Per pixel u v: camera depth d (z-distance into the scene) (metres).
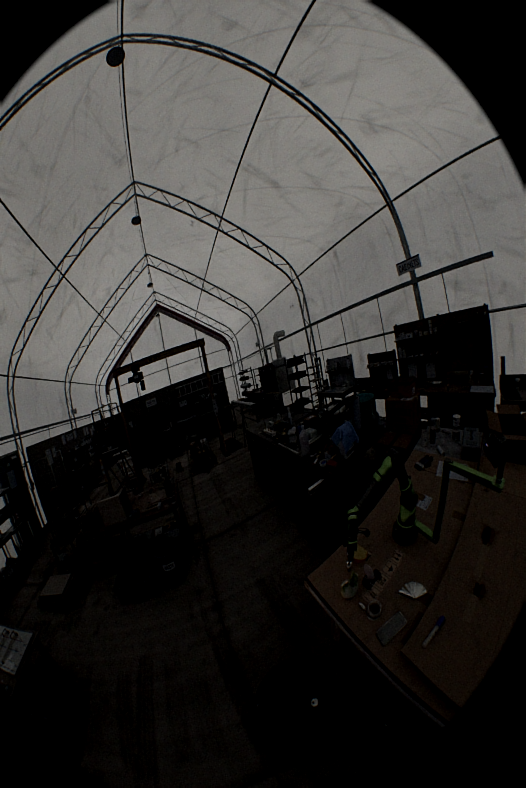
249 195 3.998
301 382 7.280
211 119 2.339
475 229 0.943
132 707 0.568
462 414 1.543
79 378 7.661
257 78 1.469
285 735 0.426
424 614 0.322
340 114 1.568
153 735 0.403
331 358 5.482
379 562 0.714
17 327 2.703
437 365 2.217
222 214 4.553
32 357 3.799
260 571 1.938
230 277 7.723
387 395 3.004
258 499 3.337
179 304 11.918
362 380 4.134
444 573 0.400
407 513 0.713
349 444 1.731
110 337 9.130
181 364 13.540
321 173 2.797
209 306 10.911
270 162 3.017
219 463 5.442
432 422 1.225
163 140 2.802
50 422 4.872
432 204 1.553
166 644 1.219
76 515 2.594
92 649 0.959
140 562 2.086
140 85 1.463
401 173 1.746
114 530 2.010
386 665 0.287
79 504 4.604
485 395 1.119
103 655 0.946
